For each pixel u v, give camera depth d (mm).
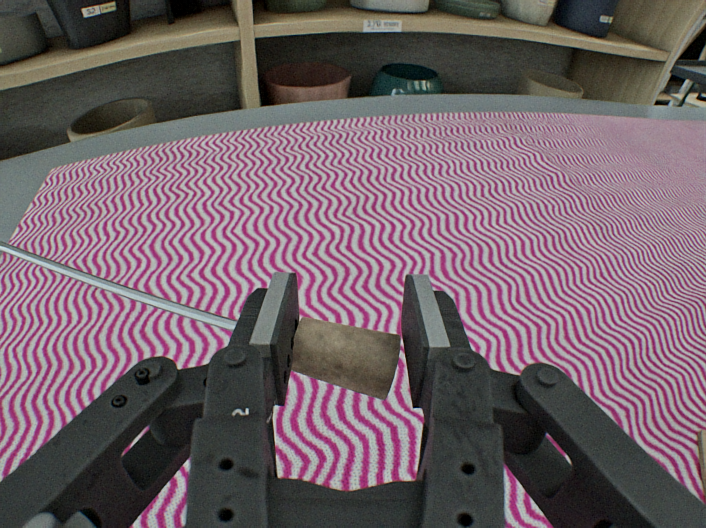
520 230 391
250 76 639
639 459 55
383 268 347
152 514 192
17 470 53
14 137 846
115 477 63
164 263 346
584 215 417
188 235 375
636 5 880
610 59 1020
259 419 64
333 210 406
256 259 352
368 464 224
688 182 508
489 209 415
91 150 519
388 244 370
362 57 1026
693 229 411
